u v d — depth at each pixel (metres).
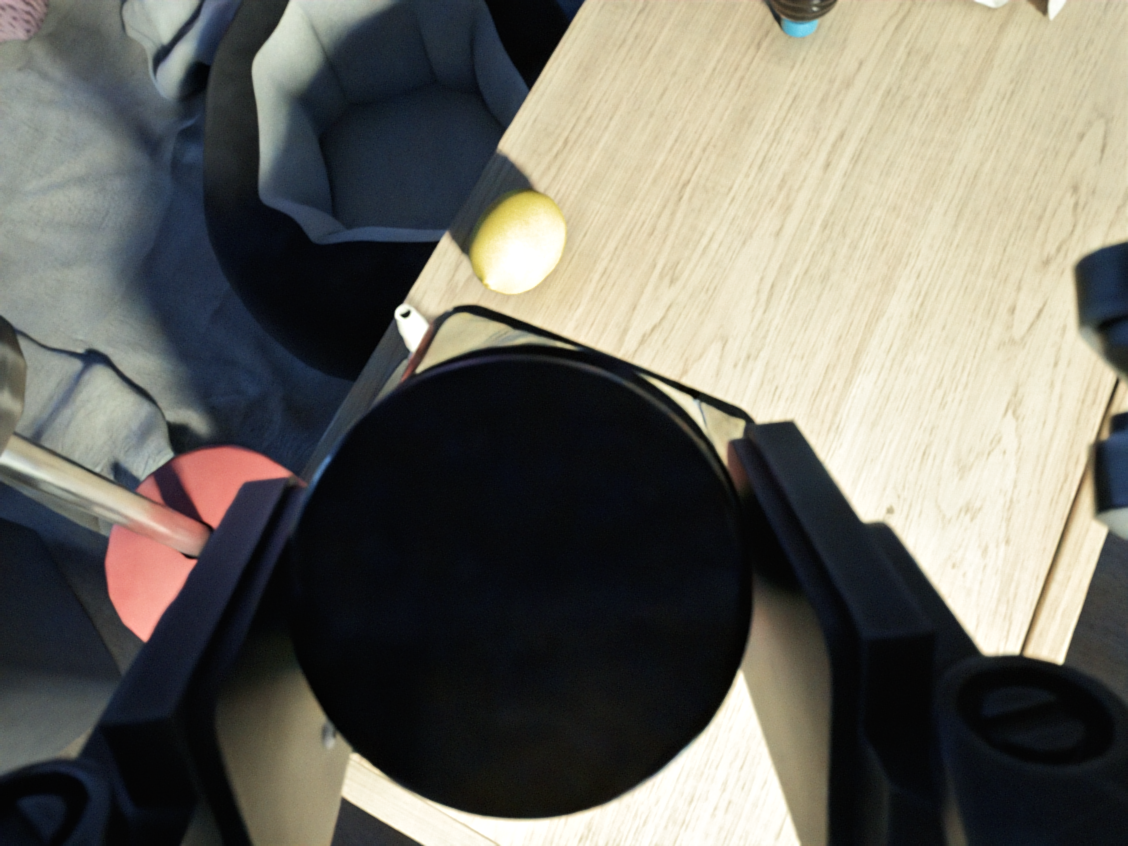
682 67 0.613
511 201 0.531
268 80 0.990
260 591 0.080
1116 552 1.298
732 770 0.464
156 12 1.183
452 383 0.079
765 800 0.457
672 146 0.593
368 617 0.081
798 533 0.080
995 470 0.499
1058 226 0.544
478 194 0.598
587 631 0.080
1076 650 1.261
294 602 0.081
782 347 0.538
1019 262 0.539
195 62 1.175
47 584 1.381
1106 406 0.515
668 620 0.080
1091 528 0.485
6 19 1.177
